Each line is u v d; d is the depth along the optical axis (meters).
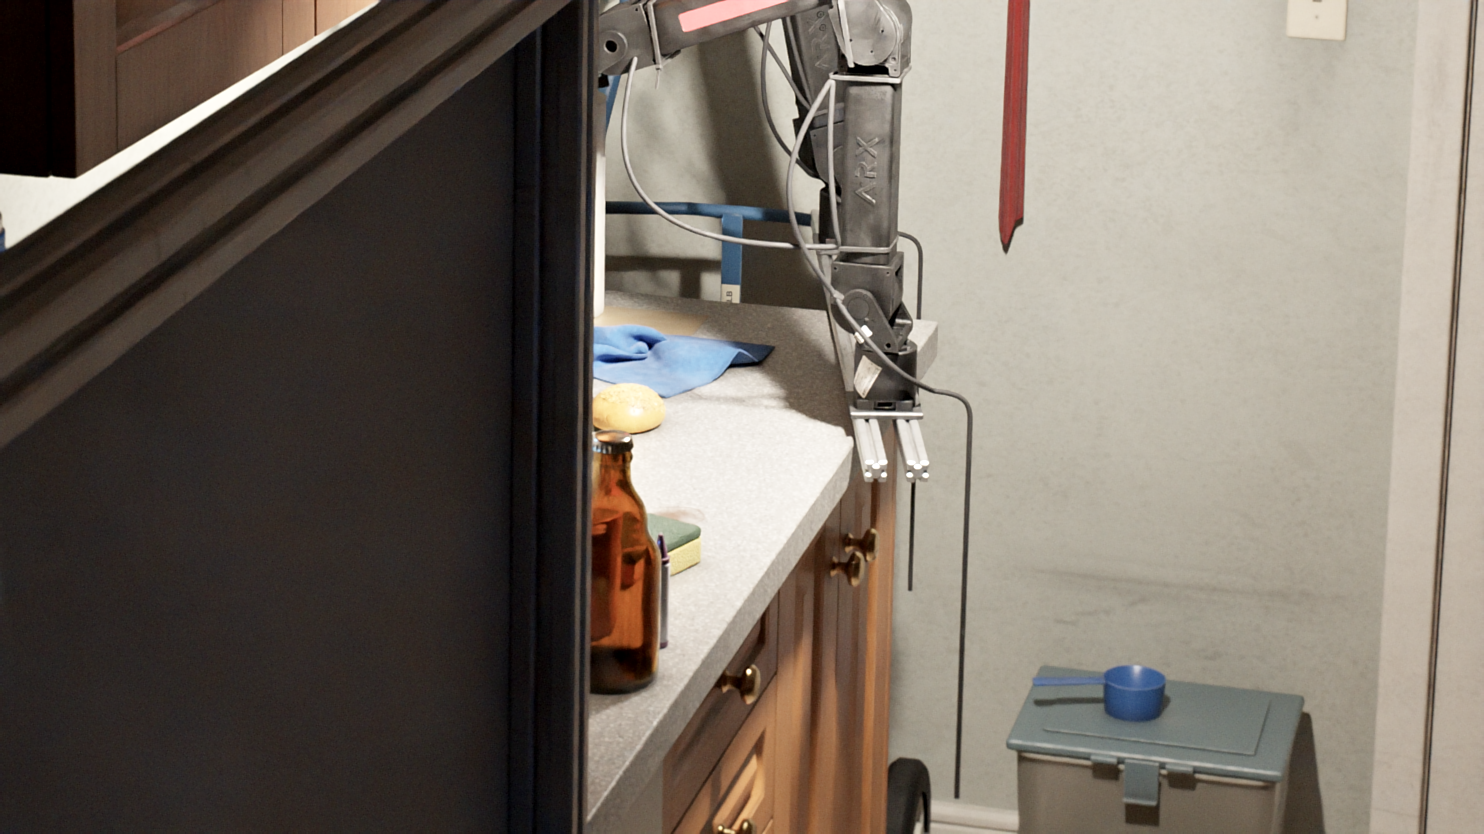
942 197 4.645
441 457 1.558
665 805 3.183
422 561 1.540
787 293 4.721
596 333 3.879
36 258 1.098
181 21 2.710
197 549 1.273
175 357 1.240
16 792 1.129
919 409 3.662
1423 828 4.642
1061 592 4.704
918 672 4.774
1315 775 4.664
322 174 1.282
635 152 4.737
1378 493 4.575
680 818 3.249
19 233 3.243
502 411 1.648
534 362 1.655
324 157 1.293
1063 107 4.583
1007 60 4.544
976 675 4.754
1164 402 4.622
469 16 1.447
